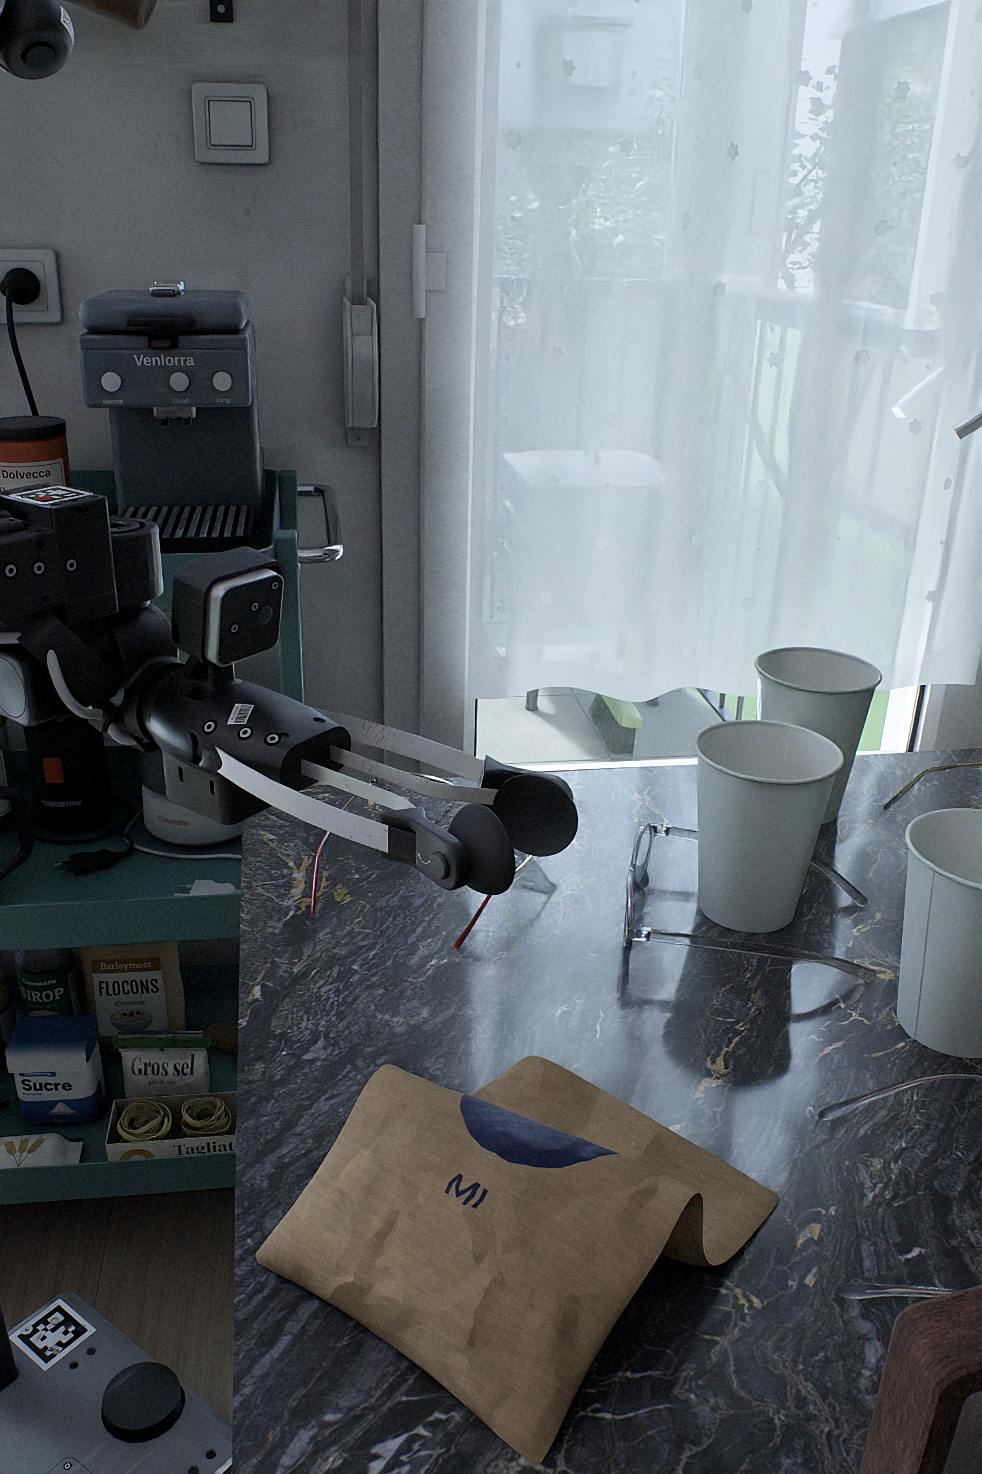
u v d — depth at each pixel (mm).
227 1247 1418
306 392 1388
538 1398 414
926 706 1671
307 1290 473
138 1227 1442
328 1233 467
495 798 526
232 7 1208
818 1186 532
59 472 1219
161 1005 1517
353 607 1507
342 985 664
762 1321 464
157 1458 1005
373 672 1548
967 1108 581
